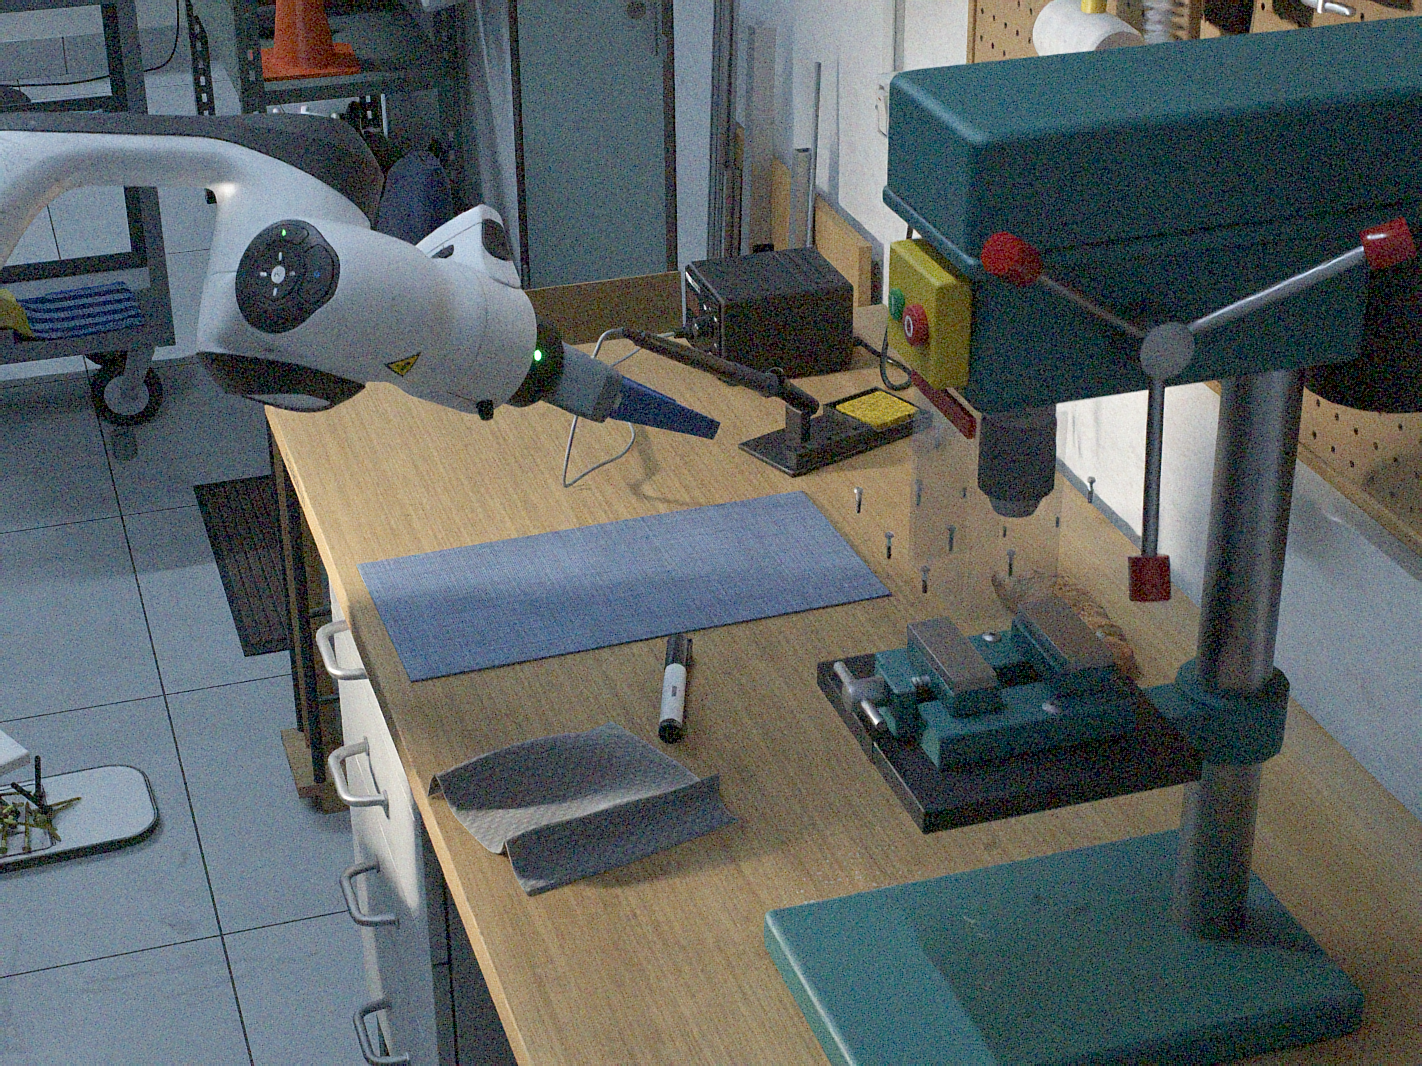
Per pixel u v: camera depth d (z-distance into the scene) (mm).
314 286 1399
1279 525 1395
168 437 4280
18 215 1461
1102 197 1217
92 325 4264
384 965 2440
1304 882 1627
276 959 2950
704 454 2225
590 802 1717
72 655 3606
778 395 2175
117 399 4291
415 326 1439
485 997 2137
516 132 4169
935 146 1232
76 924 3017
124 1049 2803
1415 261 1316
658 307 3194
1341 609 1780
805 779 1744
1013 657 1427
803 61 2722
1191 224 1240
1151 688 1467
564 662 1895
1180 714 1441
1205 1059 1455
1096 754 1373
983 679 1361
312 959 2949
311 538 3165
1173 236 1241
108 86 6142
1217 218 1243
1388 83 1253
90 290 4414
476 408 1524
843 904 1560
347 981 2910
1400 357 1342
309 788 3200
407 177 4358
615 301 3173
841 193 2668
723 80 2870
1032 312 1253
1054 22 1902
